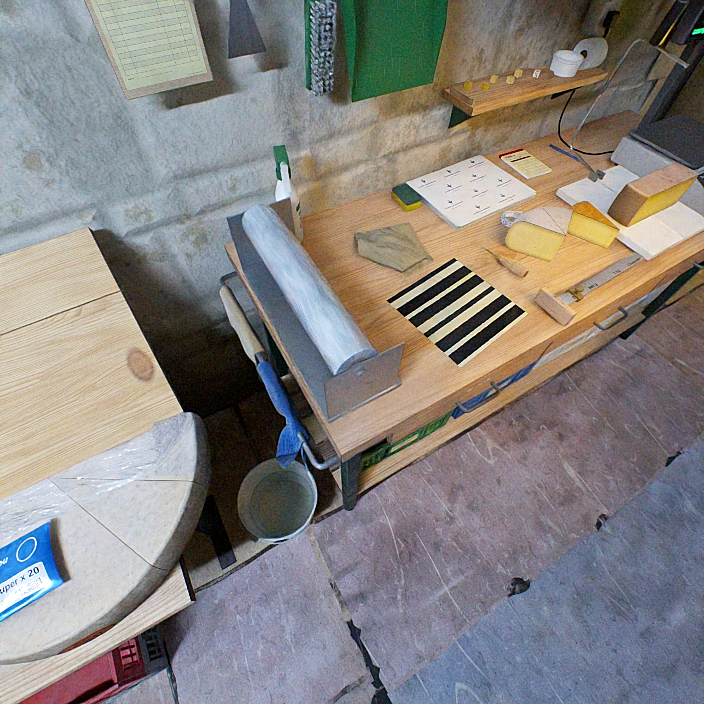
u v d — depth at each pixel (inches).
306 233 41.19
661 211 42.32
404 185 44.34
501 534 55.15
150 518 27.25
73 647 24.08
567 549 54.04
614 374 70.52
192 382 57.36
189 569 52.30
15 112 24.84
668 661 46.48
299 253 29.27
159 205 34.79
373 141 41.47
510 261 37.63
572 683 45.43
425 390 30.59
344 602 50.40
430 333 33.70
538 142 52.67
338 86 34.98
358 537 54.87
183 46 25.33
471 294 36.33
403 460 53.77
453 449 62.34
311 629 48.61
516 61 42.88
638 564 52.81
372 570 52.51
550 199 45.14
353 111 37.60
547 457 61.62
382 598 50.63
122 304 33.57
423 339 33.40
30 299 31.04
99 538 26.45
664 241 39.39
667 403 67.16
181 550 28.23
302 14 29.20
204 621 48.93
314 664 46.56
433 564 52.96
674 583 51.41
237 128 33.29
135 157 30.79
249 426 64.33
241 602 50.20
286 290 28.22
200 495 29.64
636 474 60.04
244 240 35.04
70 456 33.43
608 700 44.42
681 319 78.15
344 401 27.49
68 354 32.50
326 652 47.26
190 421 31.51
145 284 40.48
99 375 33.55
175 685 45.22
